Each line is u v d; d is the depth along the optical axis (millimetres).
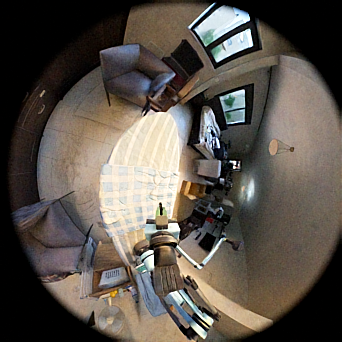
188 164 1830
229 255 681
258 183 1522
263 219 651
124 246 145
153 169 253
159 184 285
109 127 425
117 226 143
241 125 1577
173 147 308
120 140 139
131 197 196
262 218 708
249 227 1137
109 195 133
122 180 168
